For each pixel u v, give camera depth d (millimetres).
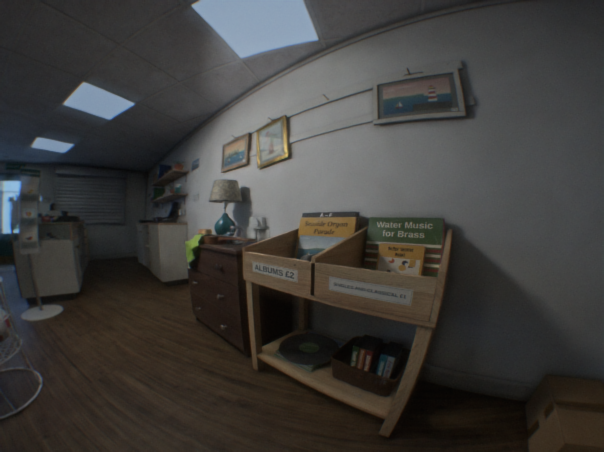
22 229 903
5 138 1189
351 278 564
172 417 519
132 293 1855
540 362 451
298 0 602
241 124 1619
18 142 1407
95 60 768
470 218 686
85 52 657
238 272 981
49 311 1051
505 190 589
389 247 812
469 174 673
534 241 527
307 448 443
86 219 3145
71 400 423
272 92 1365
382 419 559
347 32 840
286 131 1249
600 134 297
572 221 426
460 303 708
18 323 767
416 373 441
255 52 1042
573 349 371
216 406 627
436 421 493
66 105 1141
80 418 359
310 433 515
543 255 503
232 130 1710
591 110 294
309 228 1059
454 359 696
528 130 490
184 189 2444
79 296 1520
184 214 2406
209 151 1993
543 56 342
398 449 400
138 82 1163
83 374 601
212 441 442
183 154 2519
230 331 1078
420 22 626
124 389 602
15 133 1201
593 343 318
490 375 578
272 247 992
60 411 344
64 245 1370
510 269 586
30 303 1079
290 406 664
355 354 720
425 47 661
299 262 682
